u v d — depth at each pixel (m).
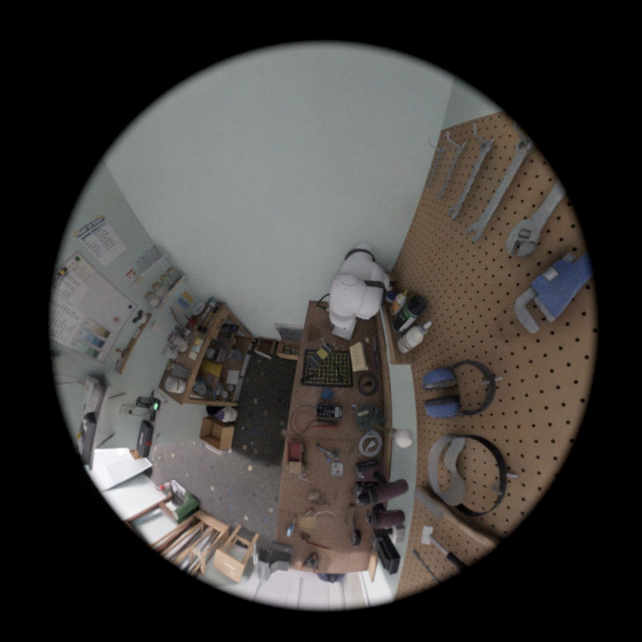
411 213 0.389
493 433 0.079
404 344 0.396
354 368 0.686
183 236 0.471
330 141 0.212
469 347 0.188
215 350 1.167
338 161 0.274
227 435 0.950
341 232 0.536
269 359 1.618
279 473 0.873
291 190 0.377
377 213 0.430
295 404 0.597
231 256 0.658
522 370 0.064
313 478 0.389
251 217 0.468
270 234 0.556
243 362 1.453
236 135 0.149
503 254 0.093
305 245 0.612
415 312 0.356
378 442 0.479
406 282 0.492
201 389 0.826
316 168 0.301
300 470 0.390
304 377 0.675
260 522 0.467
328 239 0.574
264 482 0.787
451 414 0.166
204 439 0.835
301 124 0.158
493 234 0.102
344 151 0.239
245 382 1.427
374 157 0.241
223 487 0.643
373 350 0.768
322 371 0.696
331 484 0.371
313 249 0.630
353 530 0.206
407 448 0.324
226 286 0.896
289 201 0.419
